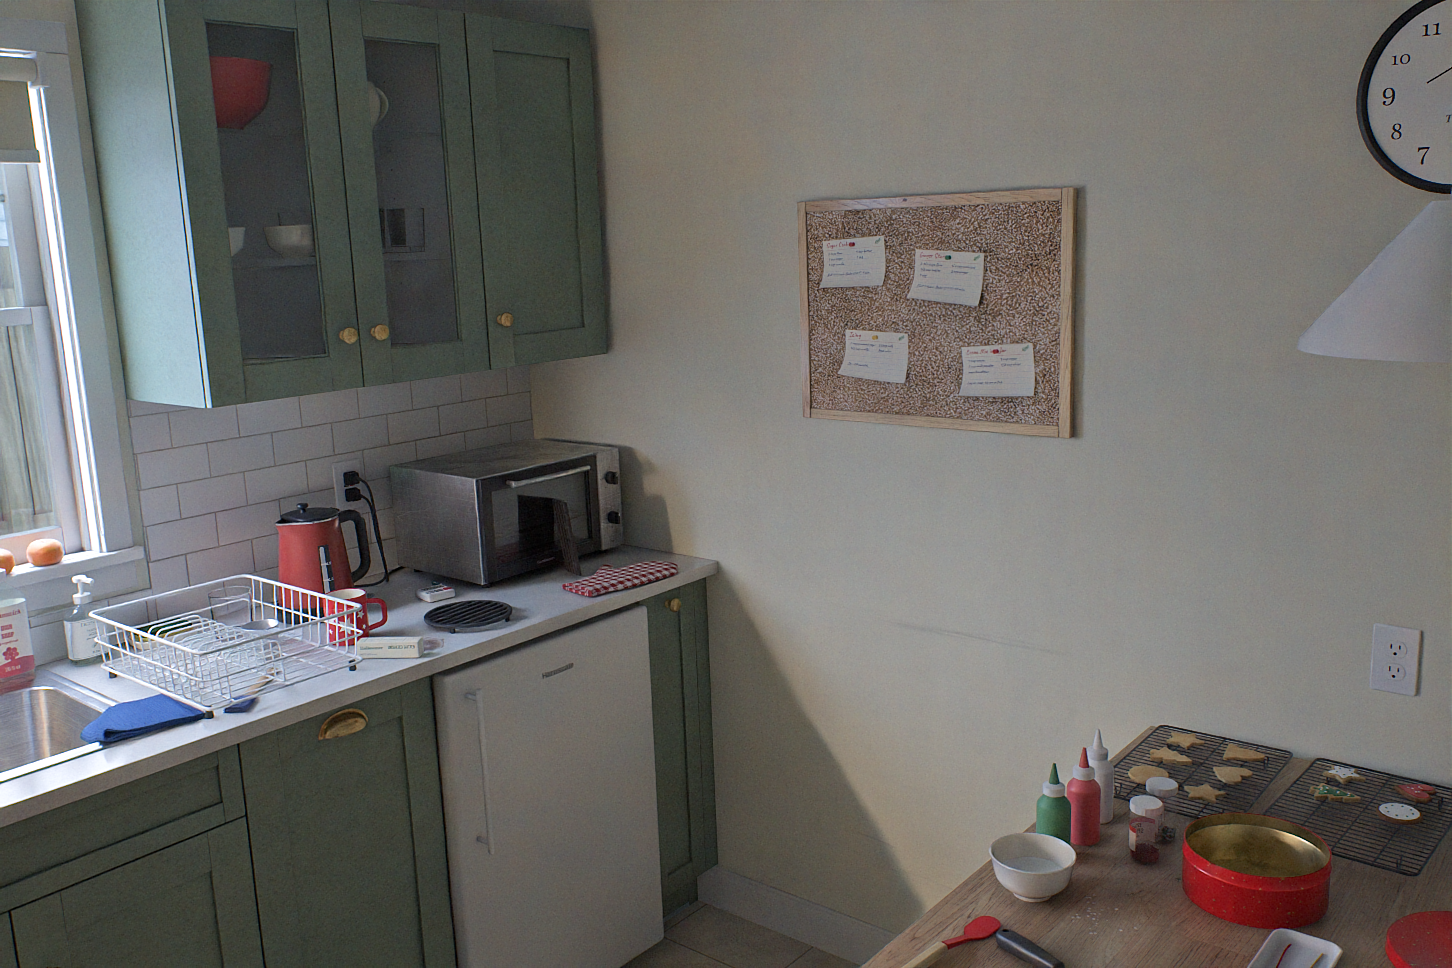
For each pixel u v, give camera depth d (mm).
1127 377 2297
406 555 2984
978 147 2405
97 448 2473
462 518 2822
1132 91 2202
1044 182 2333
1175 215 2192
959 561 2591
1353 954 1614
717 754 3132
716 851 3185
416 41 2581
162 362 2400
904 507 2654
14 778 1905
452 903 2534
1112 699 2427
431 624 2548
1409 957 1577
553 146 2901
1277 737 2237
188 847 2079
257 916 2191
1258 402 2158
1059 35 2267
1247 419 2174
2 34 2273
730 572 2999
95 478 2478
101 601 2515
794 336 2759
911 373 2569
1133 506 2333
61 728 2289
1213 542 2249
